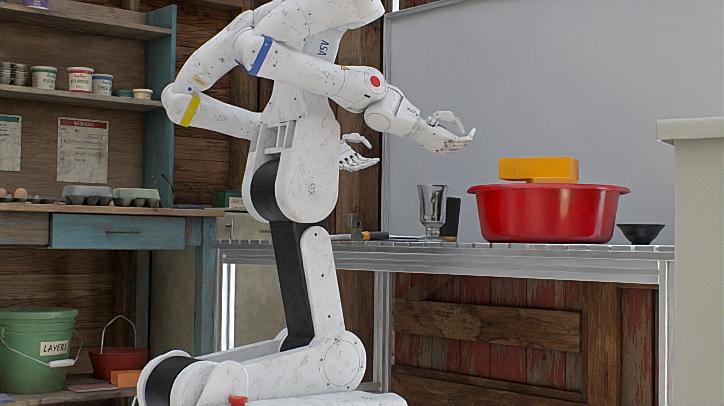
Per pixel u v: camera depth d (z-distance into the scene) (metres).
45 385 3.457
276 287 4.005
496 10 3.413
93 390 3.499
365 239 3.083
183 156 4.447
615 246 2.117
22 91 3.664
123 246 3.502
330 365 2.419
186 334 3.976
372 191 4.080
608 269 2.154
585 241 2.419
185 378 2.185
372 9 2.291
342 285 4.084
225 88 4.594
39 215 3.333
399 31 3.783
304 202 2.384
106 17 4.115
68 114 4.004
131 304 4.120
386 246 2.668
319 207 2.410
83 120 4.041
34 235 3.321
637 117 2.972
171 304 4.073
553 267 2.267
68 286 4.101
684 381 0.848
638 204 2.960
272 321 3.989
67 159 3.995
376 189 4.093
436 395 3.836
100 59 4.095
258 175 2.460
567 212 2.389
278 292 4.010
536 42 3.275
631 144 2.985
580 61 3.138
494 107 3.405
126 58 4.167
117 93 4.070
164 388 2.224
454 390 3.765
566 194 2.383
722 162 0.840
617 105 3.027
